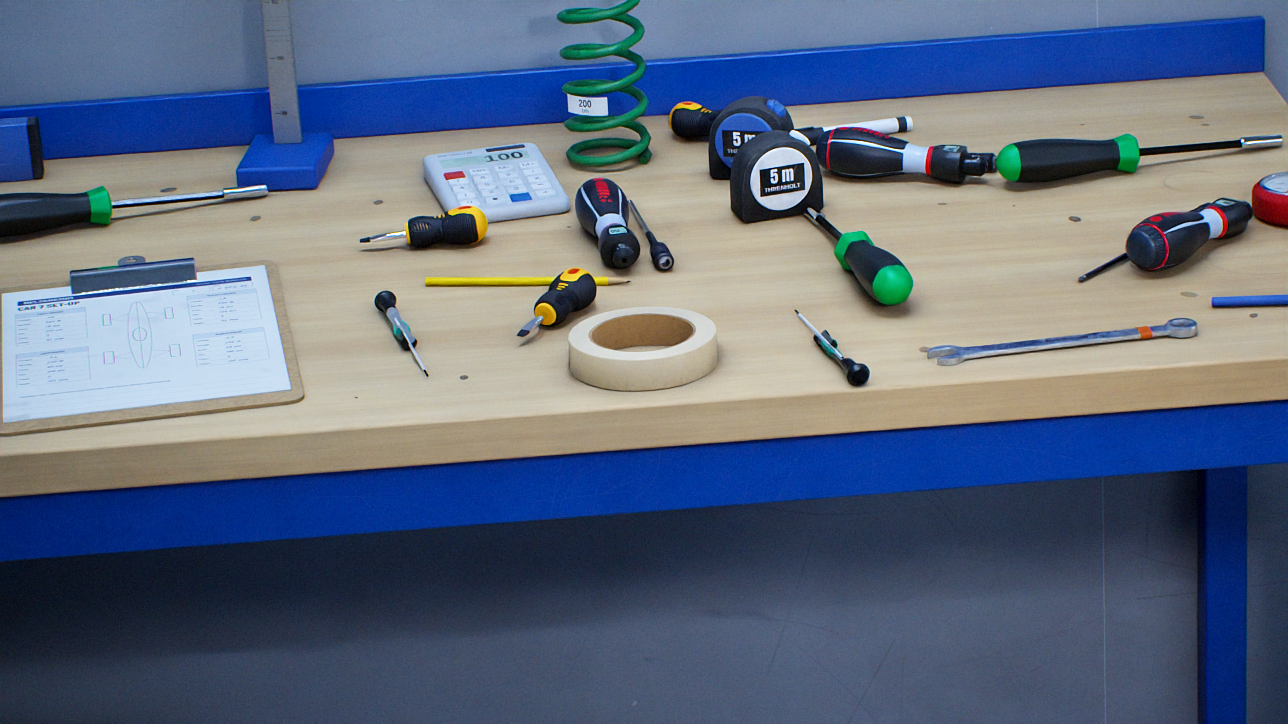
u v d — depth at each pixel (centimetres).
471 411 262.8
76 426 263.8
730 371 267.3
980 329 272.5
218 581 341.5
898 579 346.0
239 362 273.4
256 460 261.7
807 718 350.7
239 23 322.2
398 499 265.9
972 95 327.0
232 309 284.2
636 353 264.7
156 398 267.4
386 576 342.5
